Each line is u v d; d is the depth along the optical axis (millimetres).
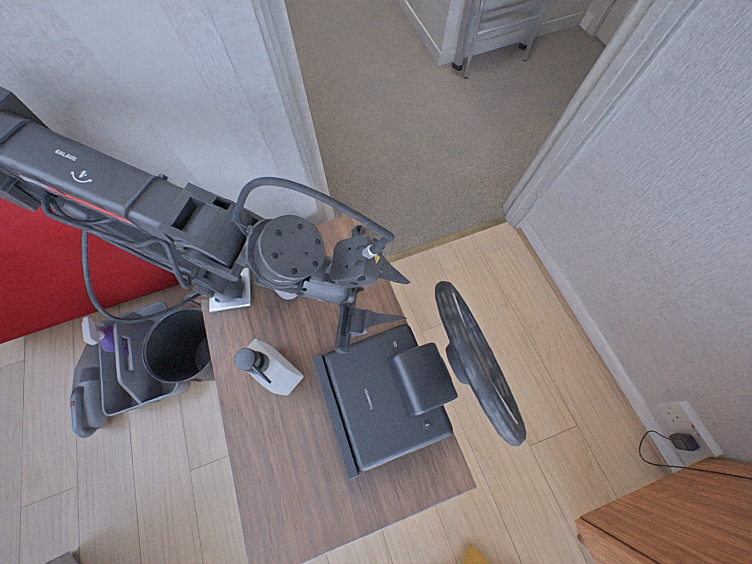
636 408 1116
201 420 1174
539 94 1695
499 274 1341
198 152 531
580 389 1173
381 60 1825
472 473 1088
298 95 623
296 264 294
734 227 695
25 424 1187
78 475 1122
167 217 312
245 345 645
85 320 1064
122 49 374
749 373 762
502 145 1582
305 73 1805
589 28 1833
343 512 540
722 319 778
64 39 349
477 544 1019
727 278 739
